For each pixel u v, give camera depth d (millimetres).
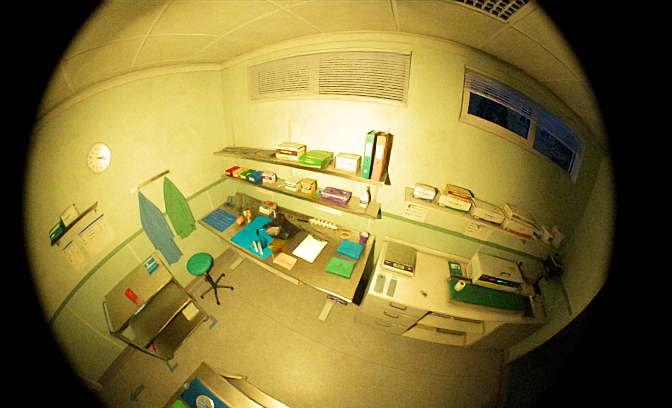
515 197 866
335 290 1235
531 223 691
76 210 451
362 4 501
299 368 1288
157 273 1111
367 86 1118
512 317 709
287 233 1703
